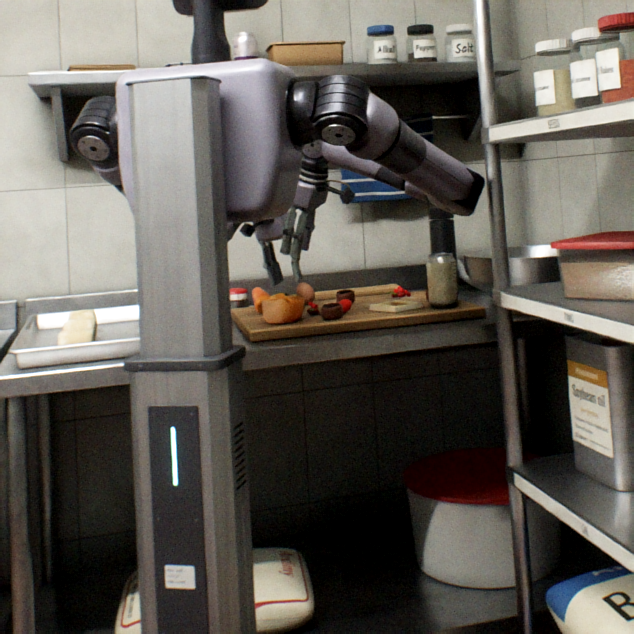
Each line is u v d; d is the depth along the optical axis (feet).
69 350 5.614
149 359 4.400
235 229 6.318
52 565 7.196
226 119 4.777
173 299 4.423
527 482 5.393
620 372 5.126
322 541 7.670
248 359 5.759
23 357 5.540
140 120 4.514
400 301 6.728
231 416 4.374
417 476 7.200
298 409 8.045
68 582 7.166
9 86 7.632
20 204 7.577
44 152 7.662
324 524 8.021
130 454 7.641
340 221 8.289
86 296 7.598
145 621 4.333
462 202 5.521
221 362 4.315
